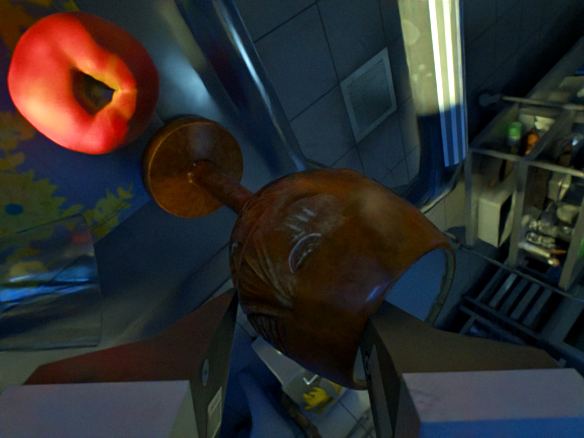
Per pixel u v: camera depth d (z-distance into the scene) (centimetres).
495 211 203.3
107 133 16.3
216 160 24.4
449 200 238.9
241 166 26.4
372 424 158.5
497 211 202.1
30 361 23.2
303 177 13.9
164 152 22.0
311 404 151.2
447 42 14.6
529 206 187.3
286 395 148.3
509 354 8.0
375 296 10.4
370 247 11.0
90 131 15.8
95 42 14.7
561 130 174.1
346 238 11.2
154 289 27.2
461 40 15.0
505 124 194.9
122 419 6.3
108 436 6.0
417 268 16.1
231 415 170.5
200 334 9.3
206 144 23.5
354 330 10.5
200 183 22.7
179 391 6.9
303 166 31.5
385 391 8.6
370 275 10.6
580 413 6.3
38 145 19.2
